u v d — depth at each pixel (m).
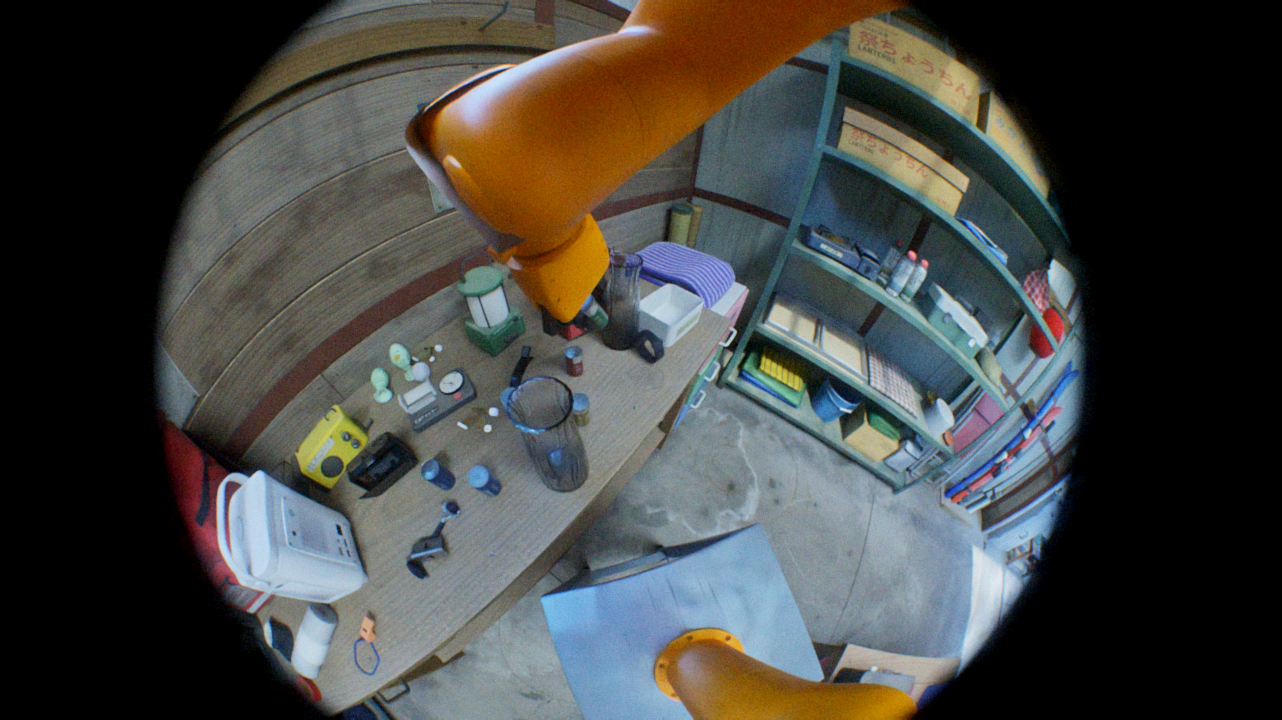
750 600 0.247
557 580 0.812
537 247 0.184
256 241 0.132
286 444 0.288
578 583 0.396
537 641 0.613
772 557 0.289
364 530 0.260
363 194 0.292
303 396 0.324
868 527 0.872
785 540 0.913
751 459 1.216
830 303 1.203
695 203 1.389
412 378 0.489
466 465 0.383
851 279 0.736
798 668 0.146
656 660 0.192
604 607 0.249
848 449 1.123
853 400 1.163
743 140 0.981
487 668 0.477
